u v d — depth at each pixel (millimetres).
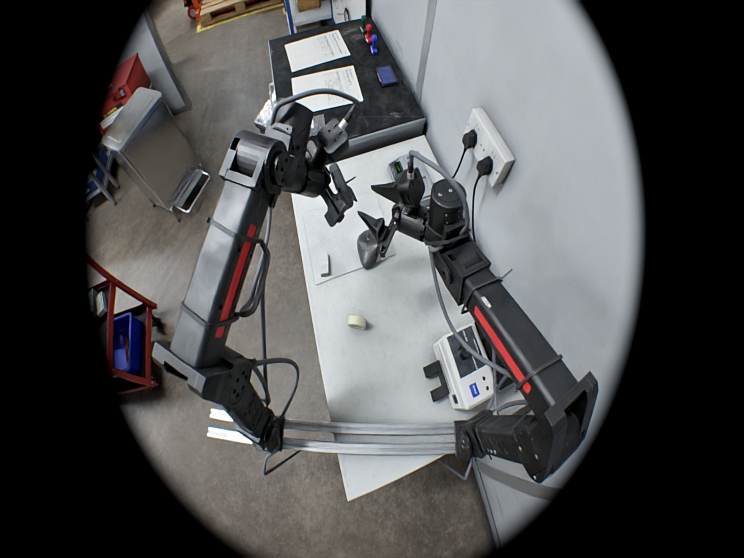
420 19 907
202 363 274
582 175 449
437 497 1250
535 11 455
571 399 250
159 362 268
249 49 2910
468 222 404
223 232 301
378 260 827
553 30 429
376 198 924
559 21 409
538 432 264
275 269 1785
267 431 512
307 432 1387
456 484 1273
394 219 519
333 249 842
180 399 1429
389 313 763
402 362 708
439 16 789
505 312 347
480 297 372
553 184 525
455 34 735
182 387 1458
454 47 757
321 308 769
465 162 850
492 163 663
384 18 1230
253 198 312
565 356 571
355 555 1136
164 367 268
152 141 1550
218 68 2774
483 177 773
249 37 3028
